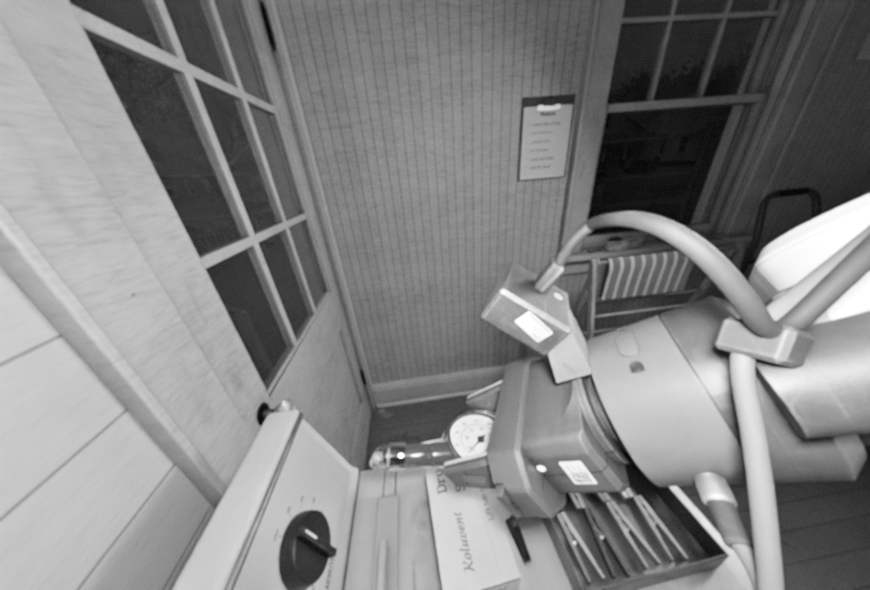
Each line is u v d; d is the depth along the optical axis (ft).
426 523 1.298
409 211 4.056
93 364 0.974
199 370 1.386
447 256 4.453
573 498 1.305
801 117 4.019
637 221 0.300
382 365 5.326
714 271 0.255
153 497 1.147
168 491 1.213
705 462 0.384
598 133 3.819
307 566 0.944
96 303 0.978
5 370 0.786
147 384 1.121
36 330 0.860
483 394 0.841
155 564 1.123
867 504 3.584
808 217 4.937
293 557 0.913
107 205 1.053
